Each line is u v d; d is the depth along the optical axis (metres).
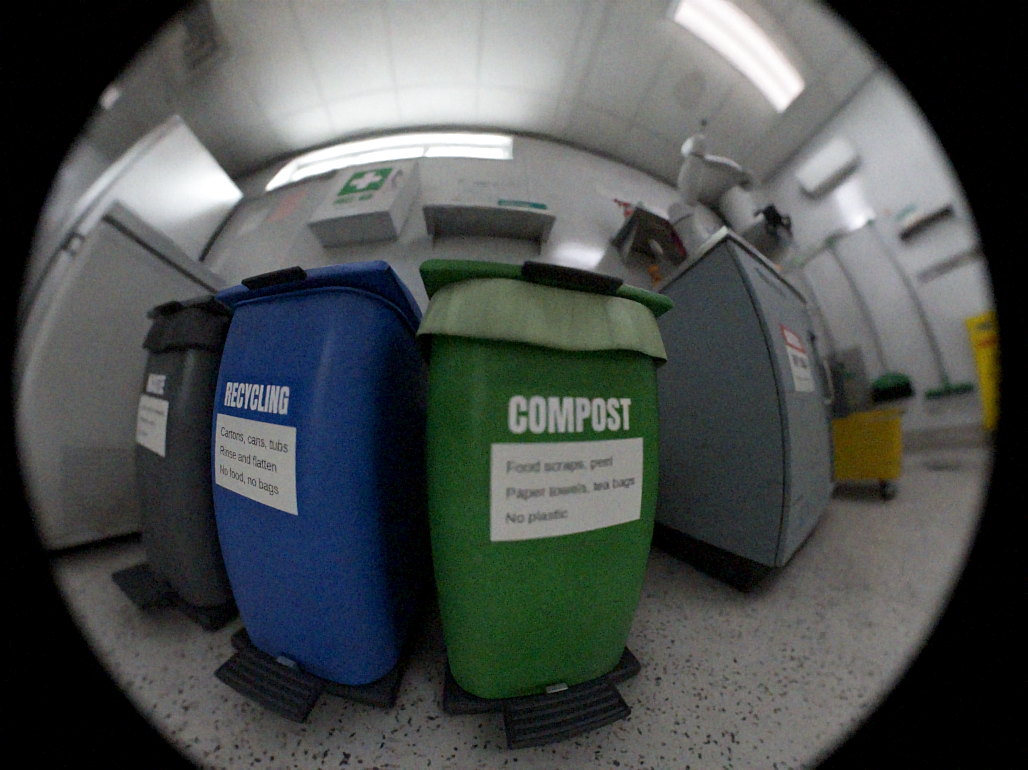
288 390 0.171
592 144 1.151
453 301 0.210
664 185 1.256
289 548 0.138
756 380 0.303
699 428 0.455
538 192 0.904
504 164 0.950
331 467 0.176
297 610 0.118
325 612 0.127
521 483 0.188
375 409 0.227
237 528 0.126
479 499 0.184
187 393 0.149
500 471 0.188
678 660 0.138
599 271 0.812
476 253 0.745
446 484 0.192
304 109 0.569
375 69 0.501
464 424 0.197
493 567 0.170
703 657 0.122
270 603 0.110
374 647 0.141
